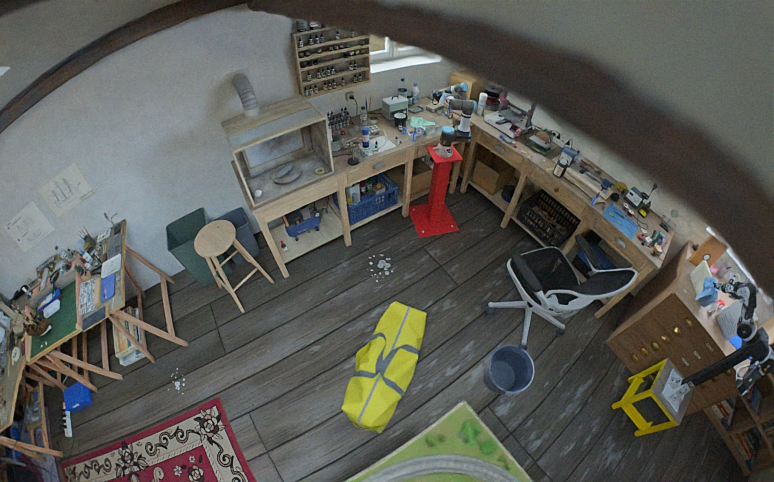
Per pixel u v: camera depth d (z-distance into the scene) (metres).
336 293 2.173
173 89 1.366
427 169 2.603
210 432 1.432
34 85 0.610
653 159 0.224
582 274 2.072
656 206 1.665
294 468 1.361
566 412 1.543
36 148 0.877
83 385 1.345
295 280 2.238
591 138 0.284
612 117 0.248
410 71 2.348
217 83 1.528
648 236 1.525
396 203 2.555
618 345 1.705
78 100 0.964
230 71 1.529
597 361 1.756
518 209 2.572
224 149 1.863
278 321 2.006
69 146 1.063
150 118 1.375
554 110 0.310
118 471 1.062
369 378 1.479
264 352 1.847
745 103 0.070
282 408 1.606
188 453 1.307
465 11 0.335
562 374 1.725
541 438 1.452
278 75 1.747
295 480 1.312
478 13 0.314
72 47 0.646
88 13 0.499
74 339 1.517
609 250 2.215
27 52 0.366
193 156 1.739
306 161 1.904
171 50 1.204
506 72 0.343
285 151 1.845
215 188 2.012
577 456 1.328
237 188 2.139
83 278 1.225
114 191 1.462
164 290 1.926
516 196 2.311
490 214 2.734
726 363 0.755
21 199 0.914
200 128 1.649
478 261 2.376
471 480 0.796
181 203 1.891
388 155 1.989
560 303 1.548
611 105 0.242
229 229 1.761
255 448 1.416
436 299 2.149
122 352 1.568
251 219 2.421
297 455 1.417
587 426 1.453
